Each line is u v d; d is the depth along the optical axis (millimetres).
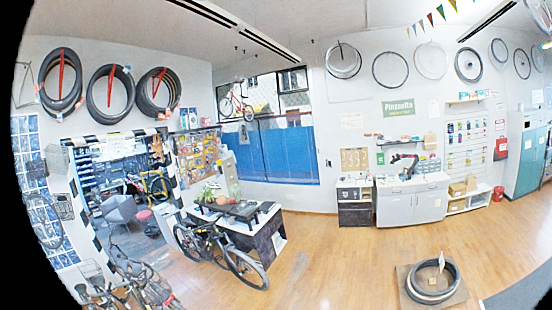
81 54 829
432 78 2437
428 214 2179
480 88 2184
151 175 3764
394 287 1244
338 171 3129
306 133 3384
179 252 1904
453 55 2332
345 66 2981
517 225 1015
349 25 2577
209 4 1011
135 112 1762
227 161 3602
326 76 3099
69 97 626
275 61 3400
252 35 1593
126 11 981
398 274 1364
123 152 3324
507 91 1938
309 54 3172
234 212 1855
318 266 1878
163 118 2116
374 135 2893
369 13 2185
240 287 1451
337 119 3084
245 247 2175
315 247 2310
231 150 3792
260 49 3214
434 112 2532
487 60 2072
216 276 1578
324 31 2757
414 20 2317
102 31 981
